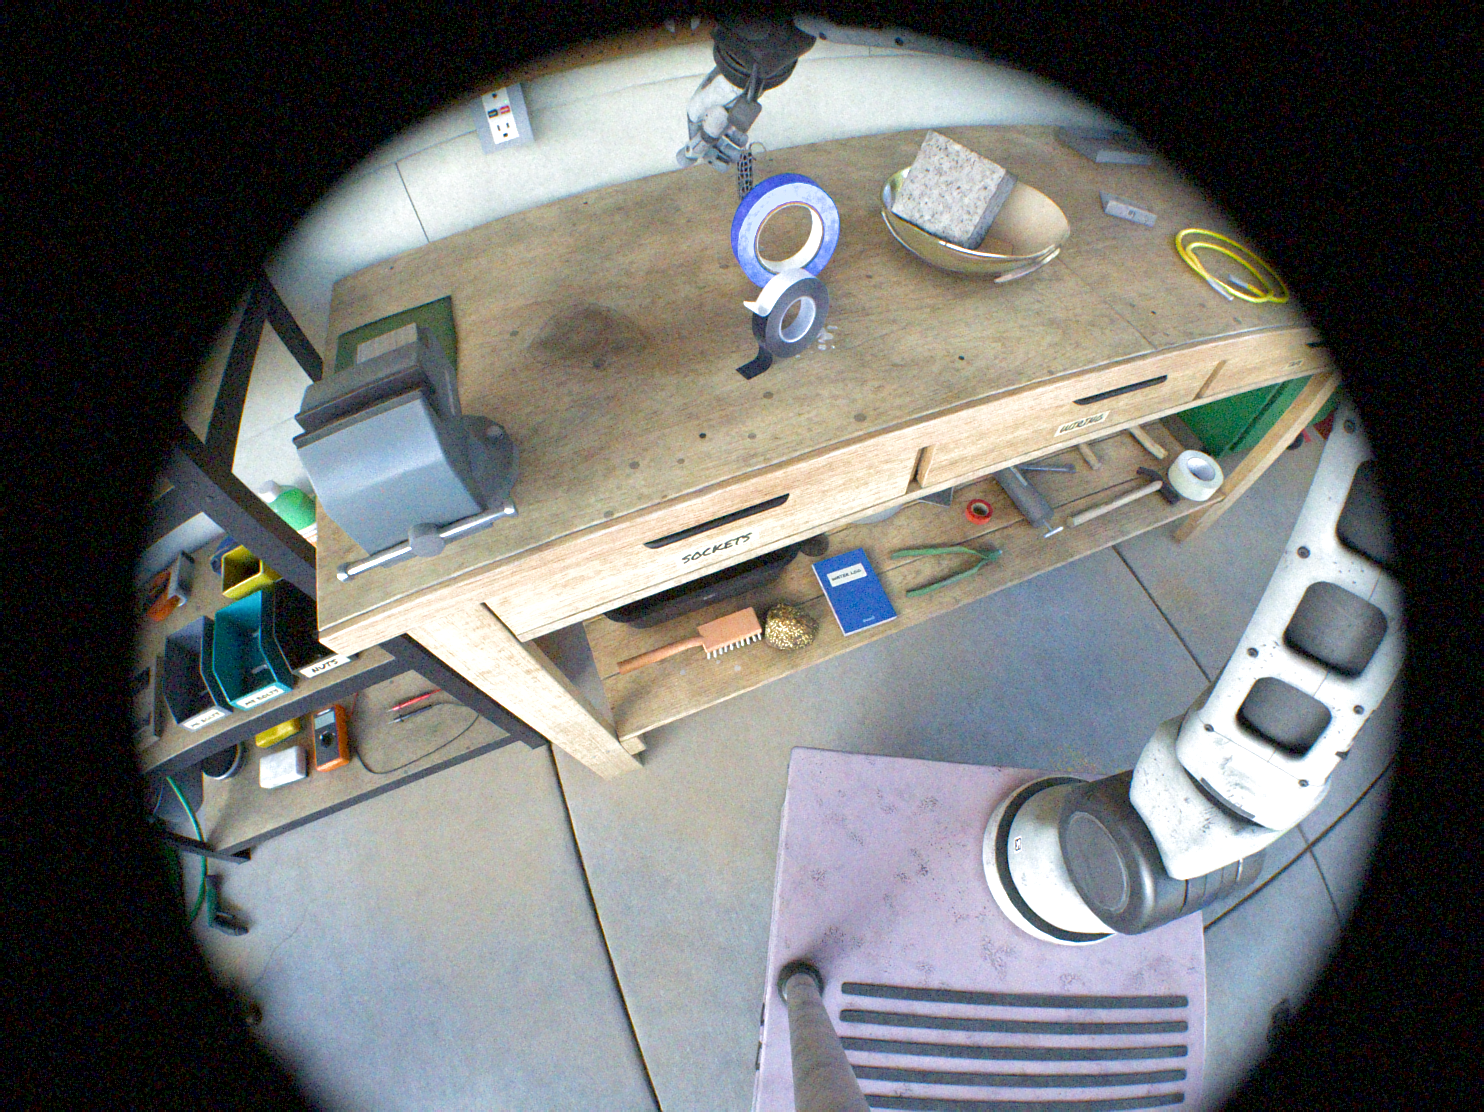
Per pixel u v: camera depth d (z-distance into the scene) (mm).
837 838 654
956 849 645
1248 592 1479
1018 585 1499
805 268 620
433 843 1254
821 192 544
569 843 1252
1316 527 213
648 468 527
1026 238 649
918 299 627
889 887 630
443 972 1139
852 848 649
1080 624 1448
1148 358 588
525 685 778
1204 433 1513
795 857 646
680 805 1282
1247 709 302
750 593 1243
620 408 561
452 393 493
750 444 536
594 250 688
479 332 625
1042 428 729
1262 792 300
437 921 1183
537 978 1136
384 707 1266
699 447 536
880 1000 582
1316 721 268
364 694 1280
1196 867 356
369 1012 1099
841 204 723
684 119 748
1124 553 1537
